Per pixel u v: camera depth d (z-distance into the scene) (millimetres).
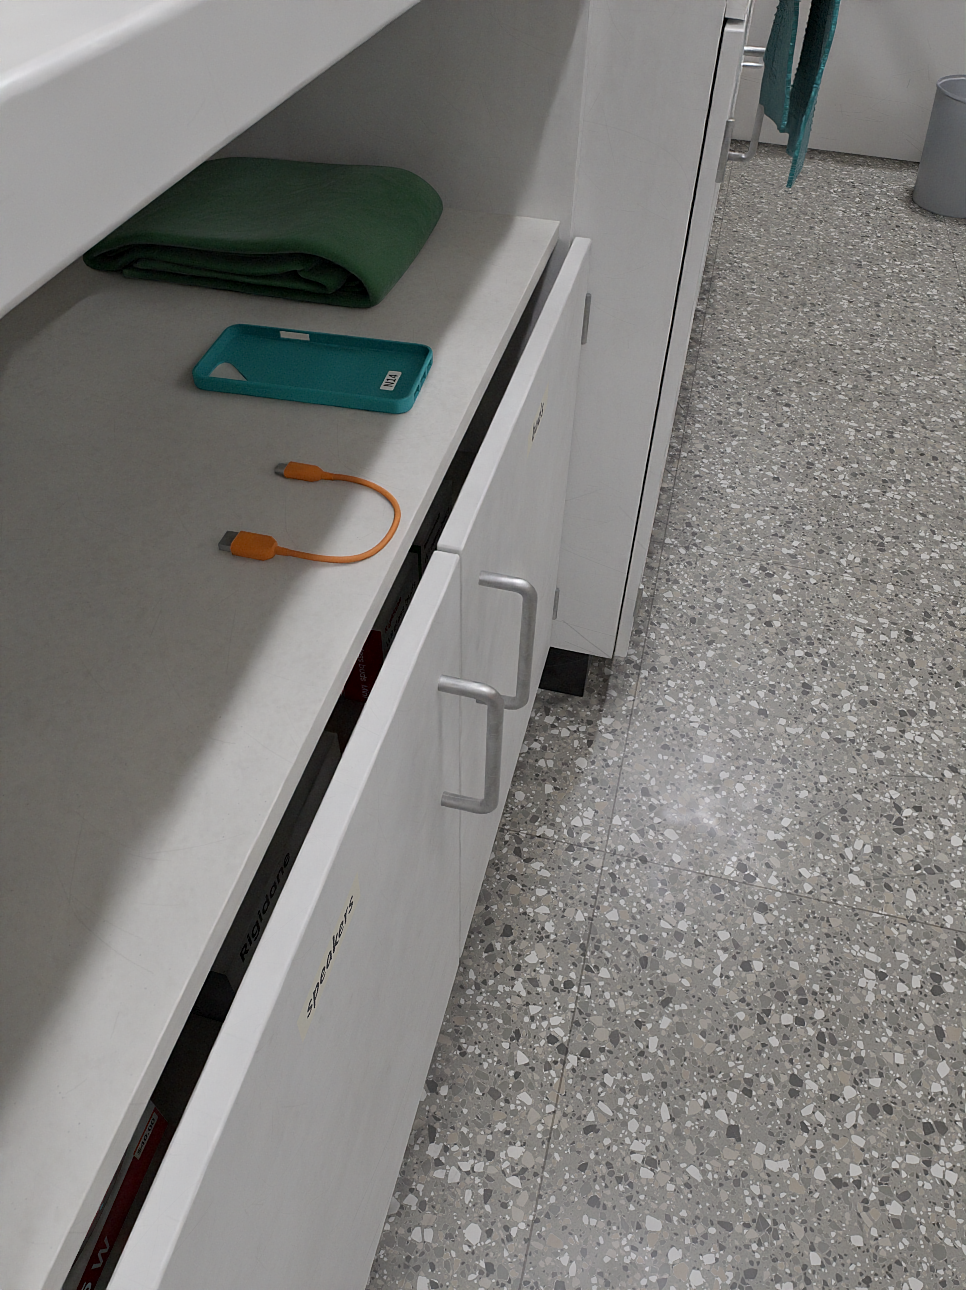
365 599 473
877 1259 833
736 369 1916
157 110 166
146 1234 294
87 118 148
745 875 1107
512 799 1176
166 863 367
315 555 487
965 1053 964
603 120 757
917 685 1322
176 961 339
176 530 508
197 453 558
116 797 388
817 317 2084
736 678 1325
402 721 466
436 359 638
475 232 786
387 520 517
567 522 1068
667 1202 865
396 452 562
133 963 338
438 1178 876
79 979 334
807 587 1460
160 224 695
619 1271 825
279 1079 374
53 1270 273
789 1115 920
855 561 1506
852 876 1109
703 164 764
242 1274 375
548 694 1297
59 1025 322
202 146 183
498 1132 905
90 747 405
